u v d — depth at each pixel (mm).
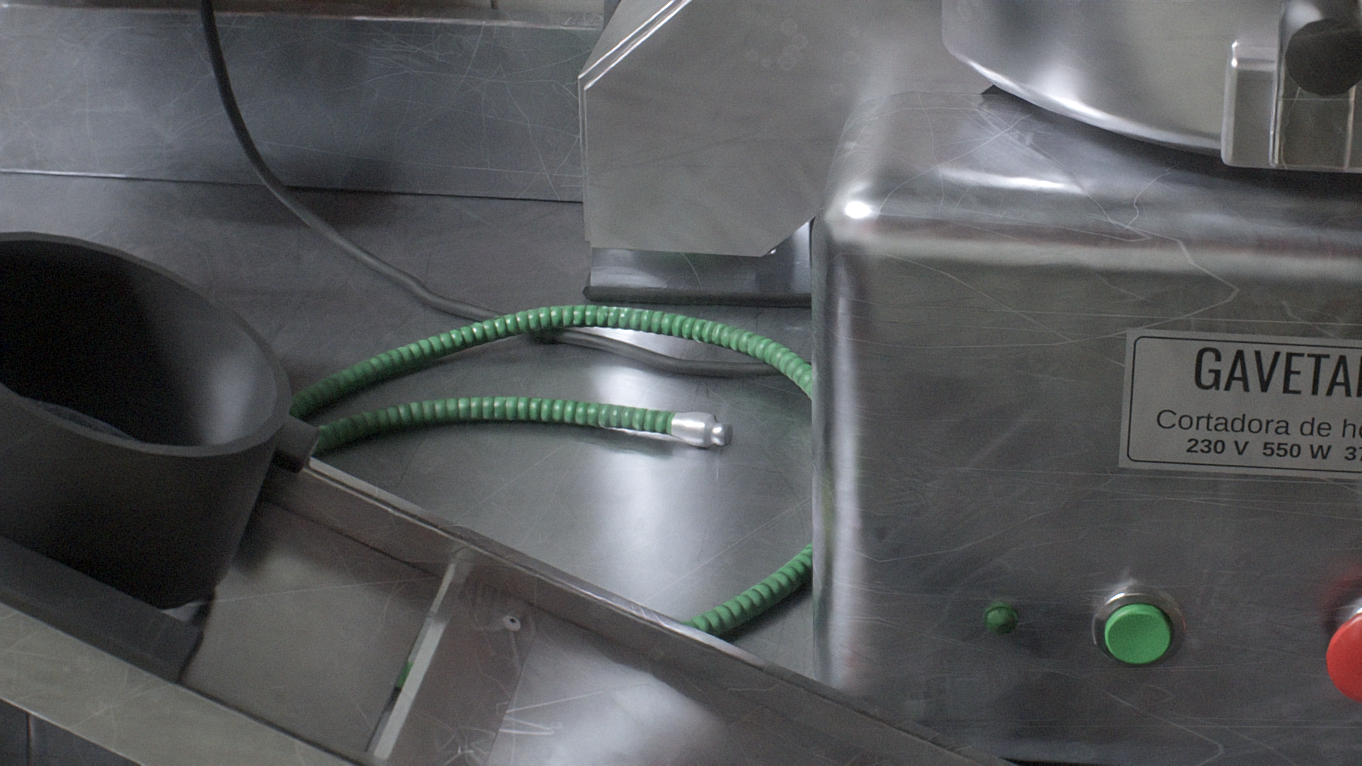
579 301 1218
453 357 1163
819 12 840
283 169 1323
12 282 709
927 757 786
